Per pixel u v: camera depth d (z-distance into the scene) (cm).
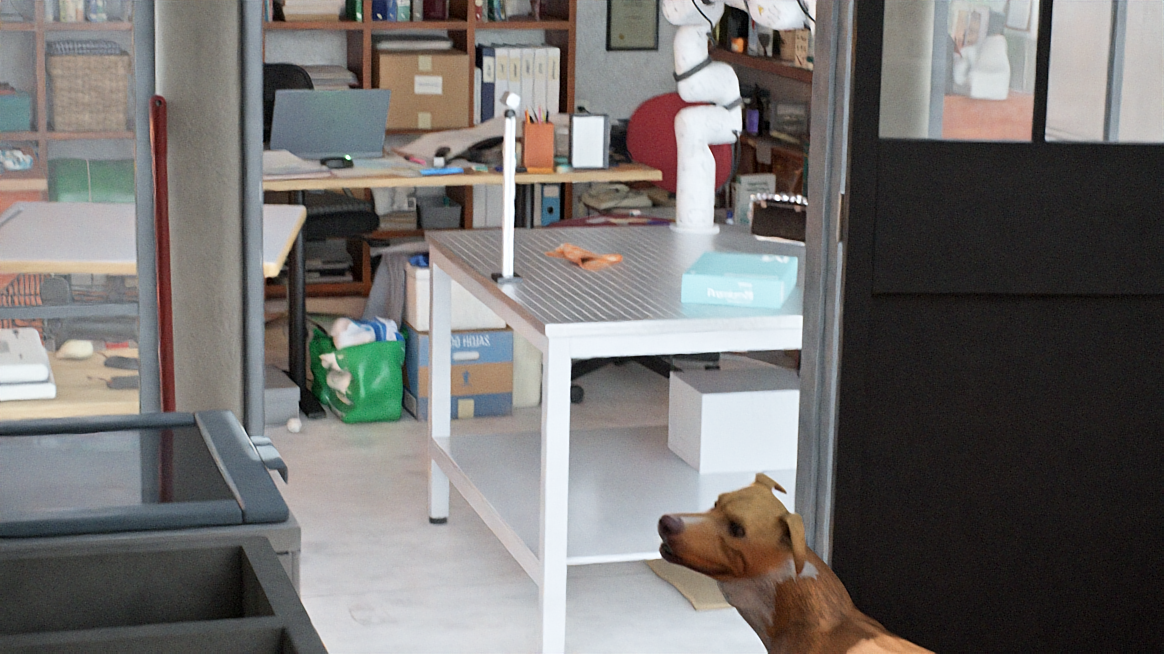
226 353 383.8
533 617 507.9
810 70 782.4
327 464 630.7
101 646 233.0
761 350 790.2
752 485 364.5
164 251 370.5
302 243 691.5
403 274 686.0
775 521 358.1
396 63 845.3
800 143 794.7
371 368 672.7
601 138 691.8
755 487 363.4
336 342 676.6
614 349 462.4
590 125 690.0
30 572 259.3
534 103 872.1
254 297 382.8
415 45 857.9
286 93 682.8
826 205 414.7
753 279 477.2
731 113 571.8
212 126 375.1
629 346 463.2
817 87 418.4
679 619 508.8
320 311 839.8
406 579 532.4
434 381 568.0
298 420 665.2
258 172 378.6
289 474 619.6
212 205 377.9
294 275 693.5
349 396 675.5
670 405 561.9
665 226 581.0
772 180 803.9
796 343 473.5
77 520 273.6
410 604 514.8
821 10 415.1
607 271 516.1
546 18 882.3
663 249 546.8
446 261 547.1
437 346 566.3
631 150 745.1
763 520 357.5
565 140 720.4
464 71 853.5
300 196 688.2
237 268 381.3
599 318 463.5
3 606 259.2
